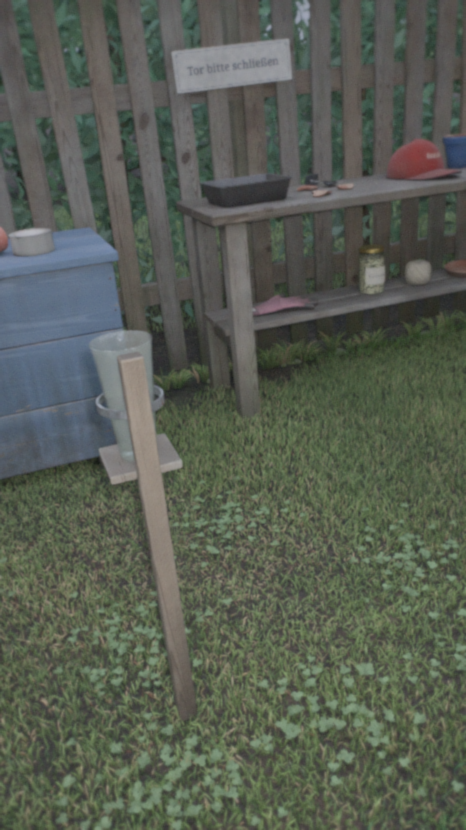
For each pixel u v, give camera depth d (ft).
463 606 4.212
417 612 4.197
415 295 7.199
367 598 4.288
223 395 7.384
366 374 7.495
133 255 7.190
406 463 5.753
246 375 6.656
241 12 6.656
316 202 6.172
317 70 7.116
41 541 5.223
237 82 6.876
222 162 7.142
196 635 4.173
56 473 6.085
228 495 5.605
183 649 3.415
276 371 8.025
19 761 3.447
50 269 5.267
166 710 3.677
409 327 8.666
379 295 7.243
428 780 3.187
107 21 8.948
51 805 3.229
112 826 3.110
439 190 6.557
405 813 3.053
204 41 6.645
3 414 5.623
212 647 4.071
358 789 3.147
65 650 4.073
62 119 6.471
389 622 4.139
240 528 5.028
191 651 4.012
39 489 5.915
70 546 5.132
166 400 7.515
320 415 6.698
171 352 7.755
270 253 7.710
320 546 4.881
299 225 7.705
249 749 3.417
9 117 6.380
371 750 3.320
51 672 3.994
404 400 6.831
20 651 4.153
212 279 7.127
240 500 5.521
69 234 6.323
